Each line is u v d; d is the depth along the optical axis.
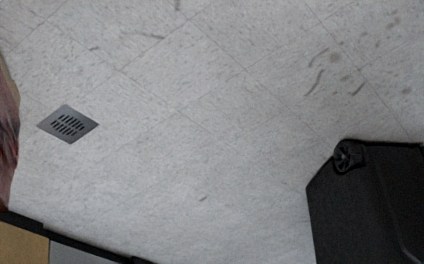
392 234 1.869
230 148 2.072
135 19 1.471
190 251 2.830
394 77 1.857
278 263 3.175
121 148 1.965
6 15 1.384
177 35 1.545
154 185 2.215
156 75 1.671
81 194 2.191
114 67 1.614
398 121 2.094
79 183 2.119
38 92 1.651
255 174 2.263
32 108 1.708
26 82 1.606
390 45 1.714
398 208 1.945
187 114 1.857
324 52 1.698
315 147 2.159
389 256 1.792
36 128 1.795
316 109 1.945
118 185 2.174
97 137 1.888
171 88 1.733
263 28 1.573
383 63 1.785
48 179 2.063
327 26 1.603
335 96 1.898
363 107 1.979
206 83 1.738
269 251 2.995
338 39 1.657
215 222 2.584
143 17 1.470
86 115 1.779
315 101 1.905
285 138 2.071
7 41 1.459
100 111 1.774
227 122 1.930
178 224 2.544
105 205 2.294
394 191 1.995
